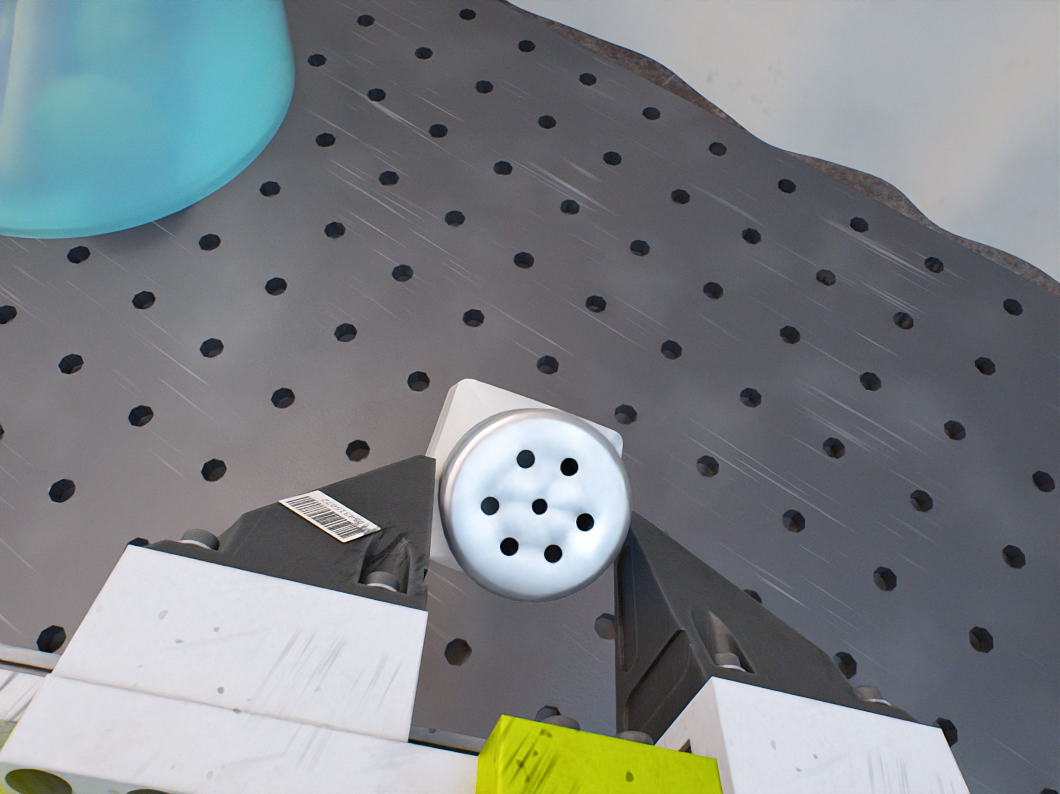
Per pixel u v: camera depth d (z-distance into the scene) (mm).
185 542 110
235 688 92
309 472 390
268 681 94
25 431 390
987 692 364
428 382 426
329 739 90
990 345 451
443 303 440
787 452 412
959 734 355
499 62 528
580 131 505
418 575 122
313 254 448
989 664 370
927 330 453
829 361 439
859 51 435
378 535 131
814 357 440
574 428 153
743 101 503
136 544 375
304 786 85
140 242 444
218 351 430
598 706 350
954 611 380
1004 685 366
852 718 121
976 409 432
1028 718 360
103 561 364
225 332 422
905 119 462
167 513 376
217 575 103
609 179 488
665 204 482
